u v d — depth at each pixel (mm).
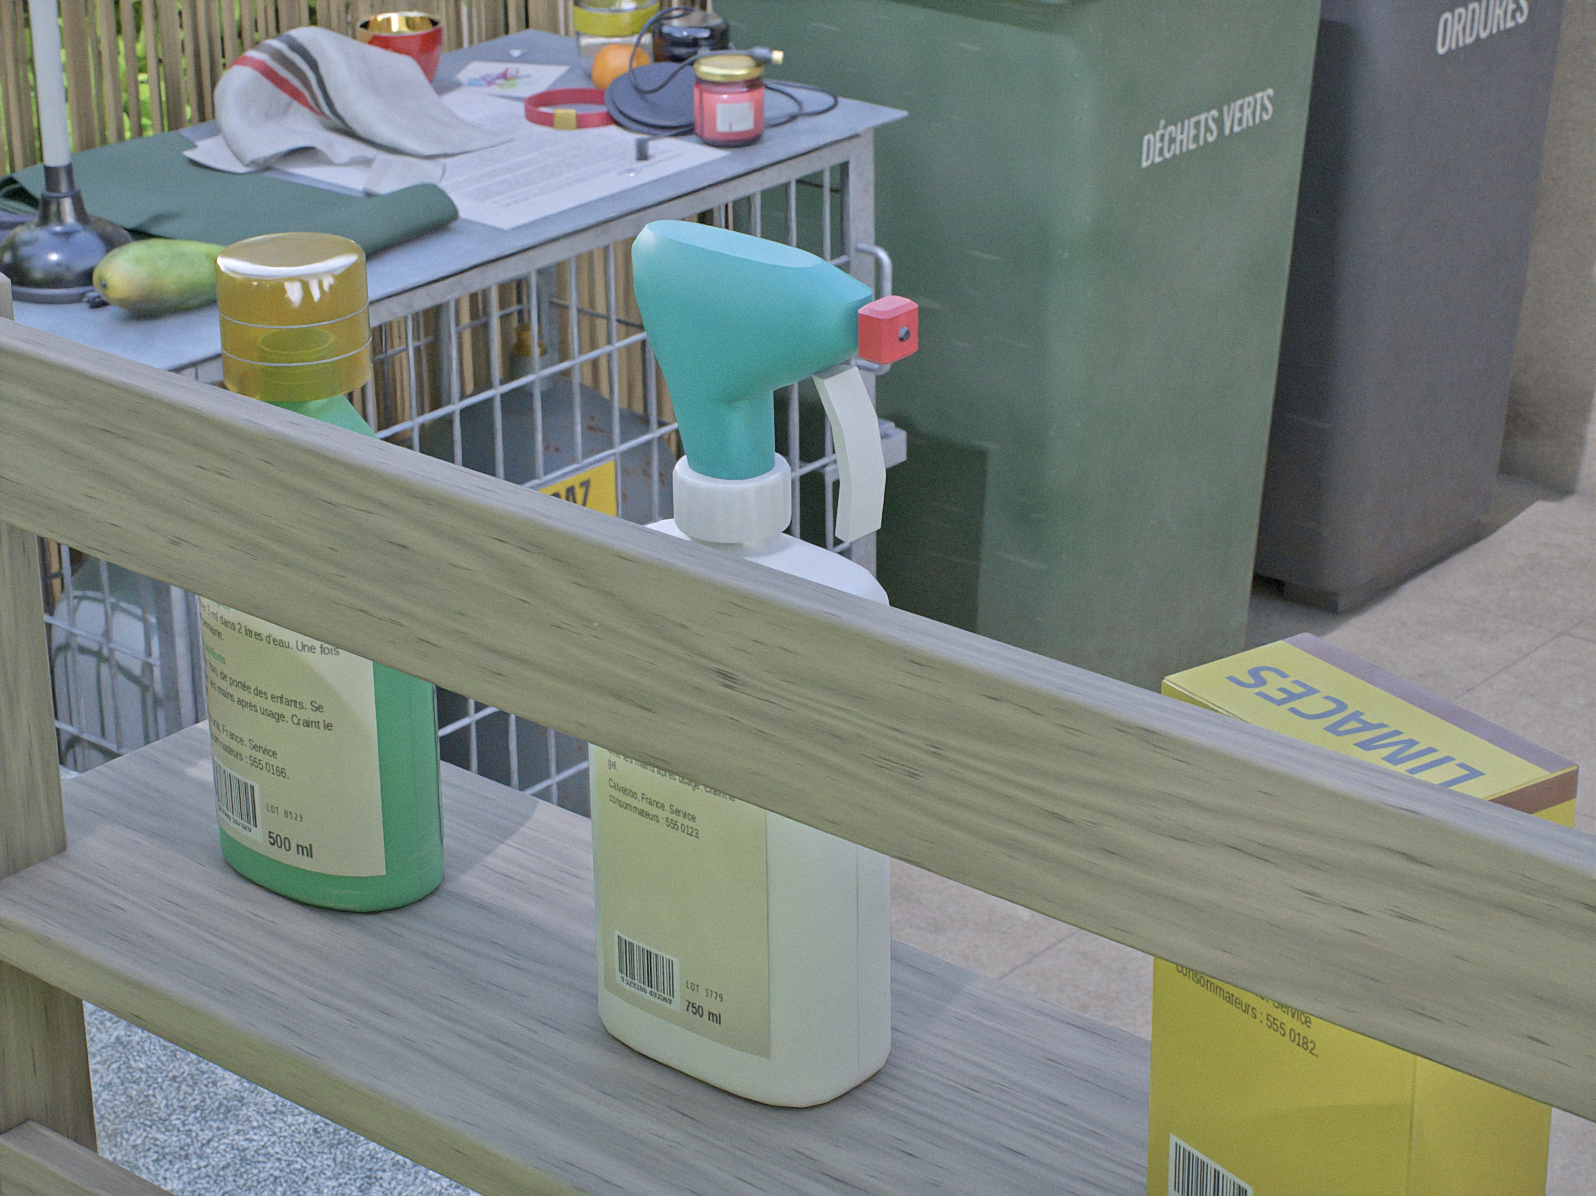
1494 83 4305
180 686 3101
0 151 3493
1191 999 990
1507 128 4362
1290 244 4068
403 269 3182
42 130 3105
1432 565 4570
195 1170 2163
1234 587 4197
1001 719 880
